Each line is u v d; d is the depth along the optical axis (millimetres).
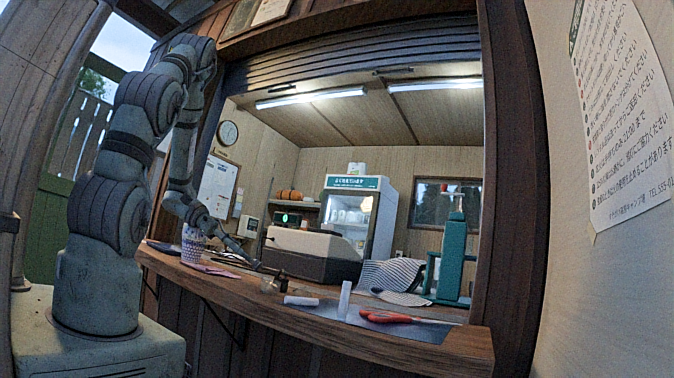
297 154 4067
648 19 113
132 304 349
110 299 308
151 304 1129
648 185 148
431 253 993
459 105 2337
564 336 307
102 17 376
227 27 1405
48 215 1339
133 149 365
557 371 295
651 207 142
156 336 373
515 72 676
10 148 156
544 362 368
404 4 954
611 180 221
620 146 198
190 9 2314
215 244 2623
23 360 153
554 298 399
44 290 333
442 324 527
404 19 1047
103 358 256
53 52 180
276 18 1194
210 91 1439
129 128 362
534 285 540
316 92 2523
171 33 1905
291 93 2652
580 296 281
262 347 809
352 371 674
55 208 1388
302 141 3863
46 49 171
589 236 276
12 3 115
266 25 1255
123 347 295
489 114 670
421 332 456
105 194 324
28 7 134
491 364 319
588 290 258
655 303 120
